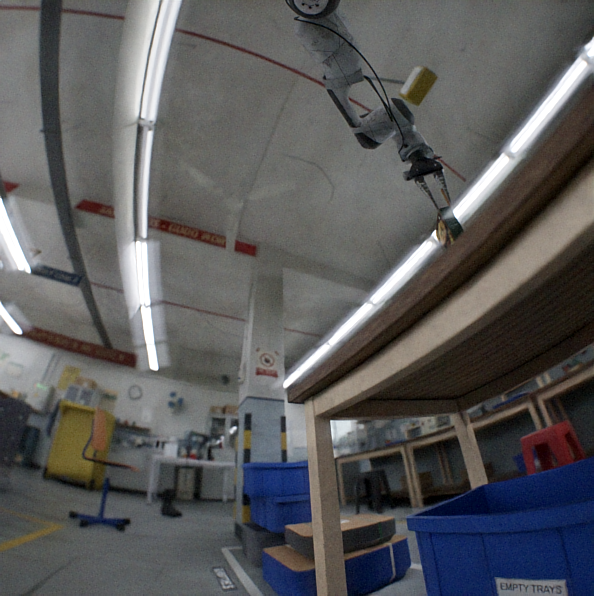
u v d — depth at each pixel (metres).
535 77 1.608
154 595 0.482
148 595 0.472
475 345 0.473
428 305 0.340
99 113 1.820
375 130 0.603
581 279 0.316
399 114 0.550
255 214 3.096
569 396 1.487
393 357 0.396
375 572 0.613
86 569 0.506
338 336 4.071
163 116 2.015
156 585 0.556
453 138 2.335
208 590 0.595
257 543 0.955
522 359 0.612
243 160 2.525
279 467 1.288
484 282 0.271
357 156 2.560
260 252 3.324
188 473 3.819
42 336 4.050
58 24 0.851
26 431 2.883
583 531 0.144
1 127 1.505
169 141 2.235
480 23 1.327
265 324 2.617
